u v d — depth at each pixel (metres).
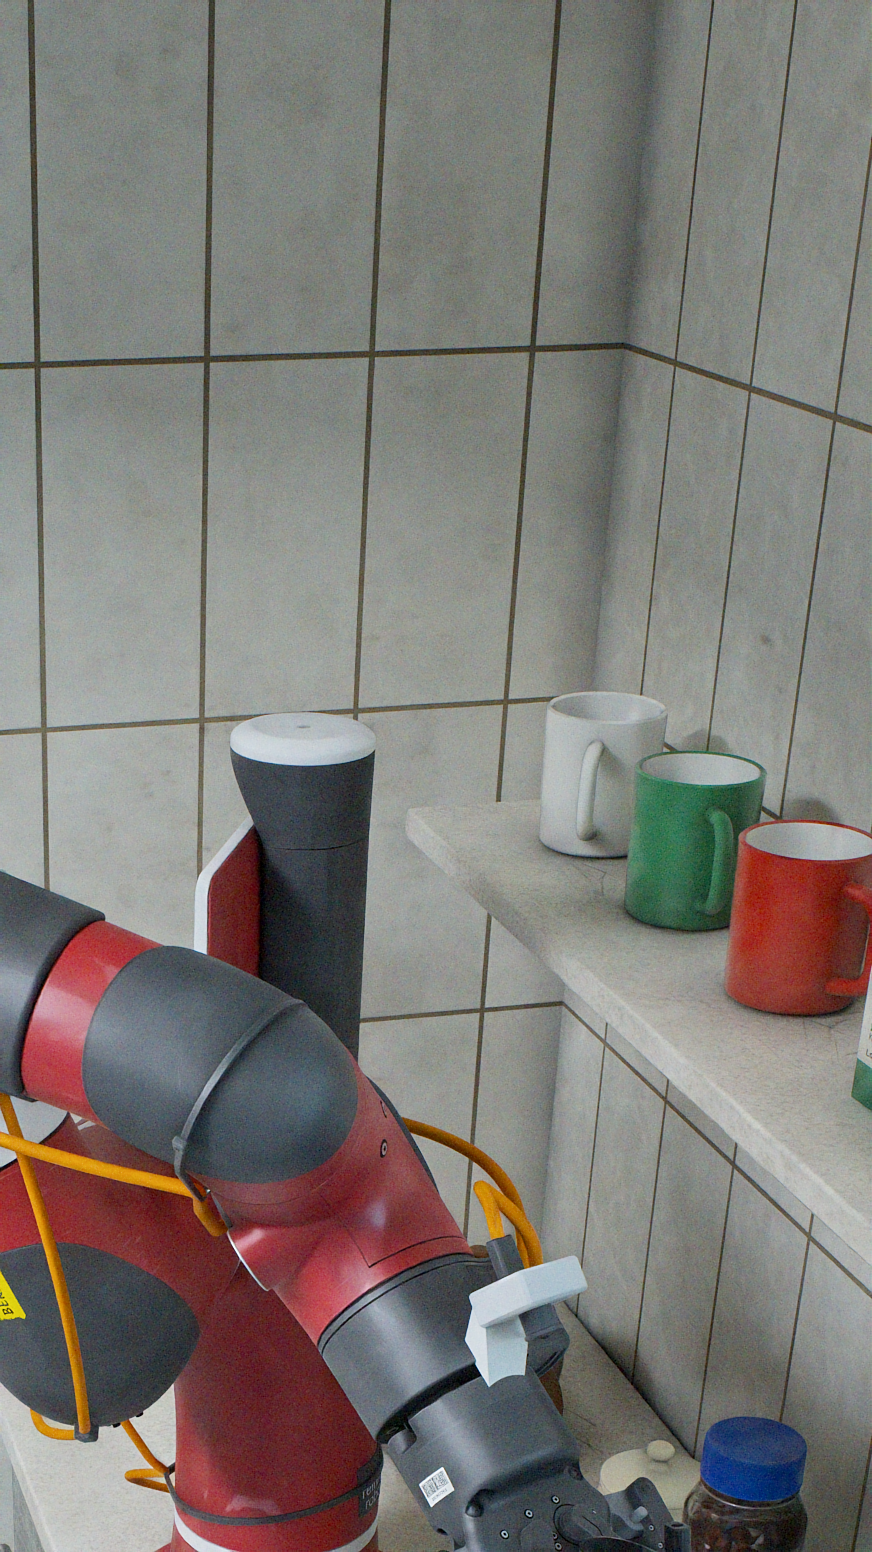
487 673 1.914
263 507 1.812
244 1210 1.097
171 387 1.756
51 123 1.655
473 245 1.754
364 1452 1.624
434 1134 1.188
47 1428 1.481
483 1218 2.161
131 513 1.793
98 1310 1.377
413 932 2.009
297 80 1.675
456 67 1.693
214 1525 1.633
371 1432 1.138
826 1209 1.247
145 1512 1.847
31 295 1.705
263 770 1.396
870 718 1.539
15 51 1.629
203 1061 1.023
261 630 1.858
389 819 1.956
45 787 1.881
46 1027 1.039
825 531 1.565
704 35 1.641
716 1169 1.826
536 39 1.696
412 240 1.743
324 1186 1.075
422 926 2.008
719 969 1.510
